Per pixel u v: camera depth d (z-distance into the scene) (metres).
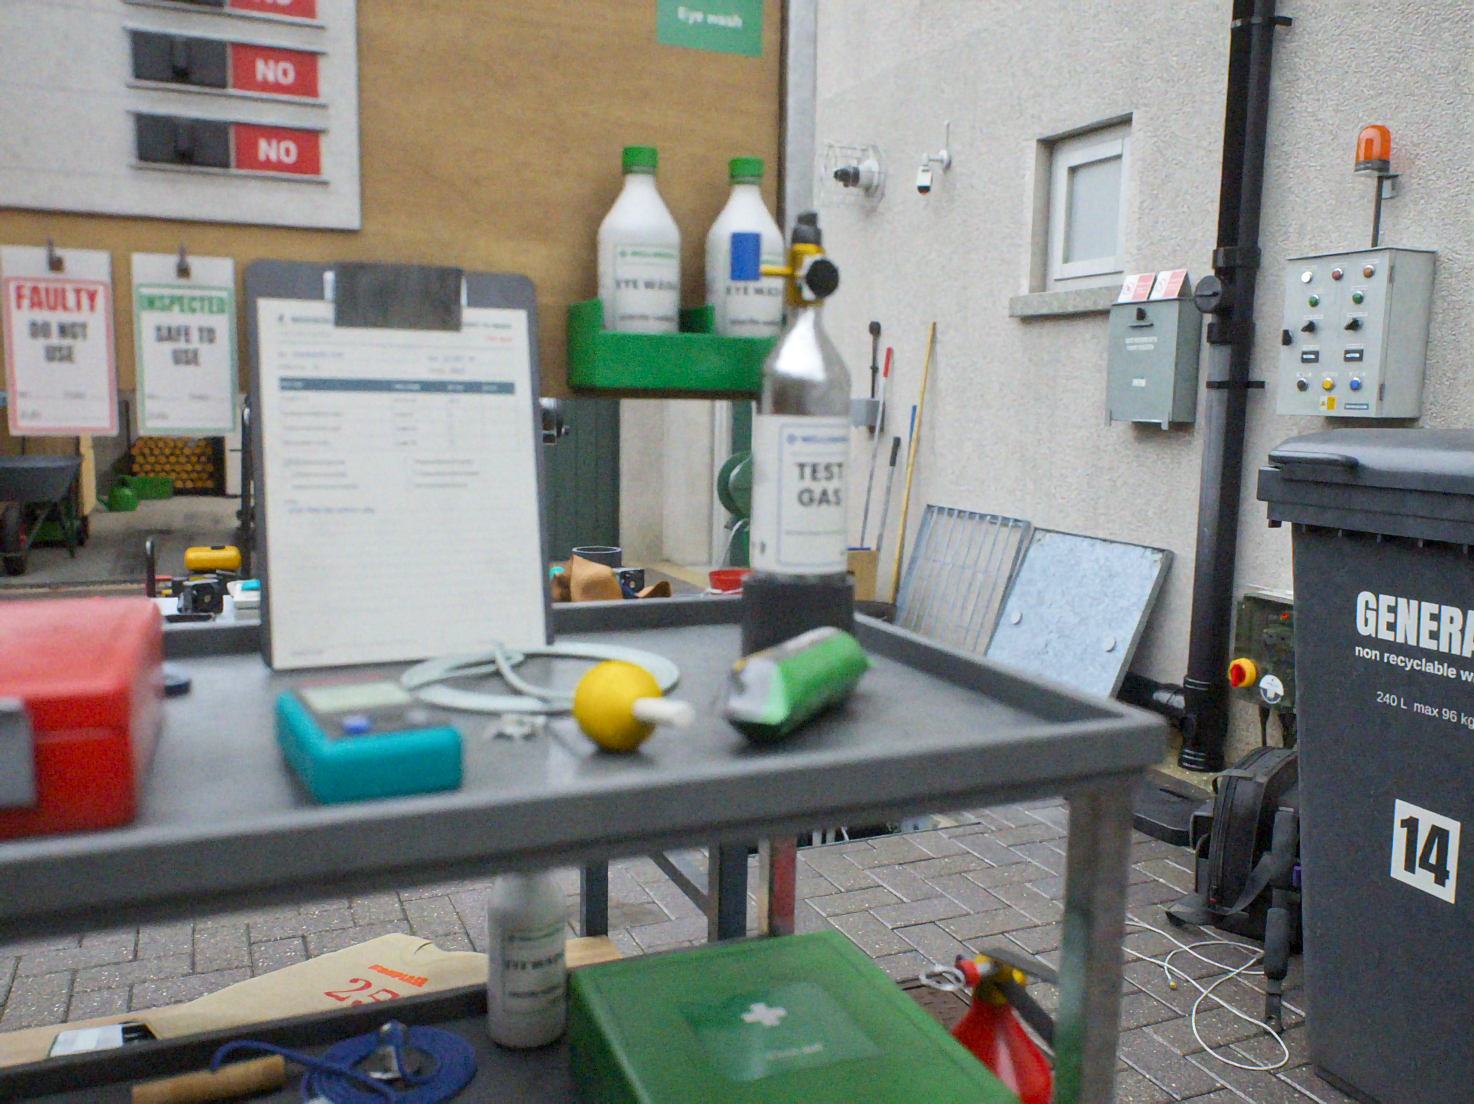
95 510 10.477
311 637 0.943
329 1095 0.980
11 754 0.562
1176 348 3.657
